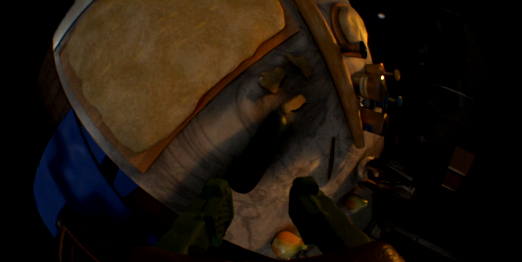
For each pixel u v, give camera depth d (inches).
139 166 7.77
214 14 6.78
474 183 33.55
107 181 8.77
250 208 13.81
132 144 6.70
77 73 3.52
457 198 56.84
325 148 16.93
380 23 43.04
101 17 3.04
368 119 17.92
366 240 2.12
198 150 10.22
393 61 51.30
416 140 73.43
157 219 43.22
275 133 10.87
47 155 3.57
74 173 6.41
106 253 7.32
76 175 6.58
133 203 37.84
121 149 6.93
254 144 10.72
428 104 60.01
